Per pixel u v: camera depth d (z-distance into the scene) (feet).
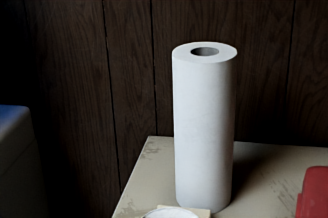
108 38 3.077
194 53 2.301
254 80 3.001
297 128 3.097
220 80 2.152
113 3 2.956
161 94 3.190
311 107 3.007
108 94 3.278
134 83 3.194
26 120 3.245
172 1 2.871
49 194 3.846
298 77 2.930
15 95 3.450
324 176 2.380
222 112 2.239
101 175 3.636
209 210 2.402
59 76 3.293
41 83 3.352
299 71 2.911
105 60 3.158
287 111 3.055
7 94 3.460
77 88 3.309
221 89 2.177
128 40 3.054
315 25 2.759
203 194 2.444
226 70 2.146
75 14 3.046
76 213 3.883
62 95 3.363
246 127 3.173
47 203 3.675
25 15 3.126
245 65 2.966
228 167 2.437
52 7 3.057
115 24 3.020
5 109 3.244
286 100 3.020
